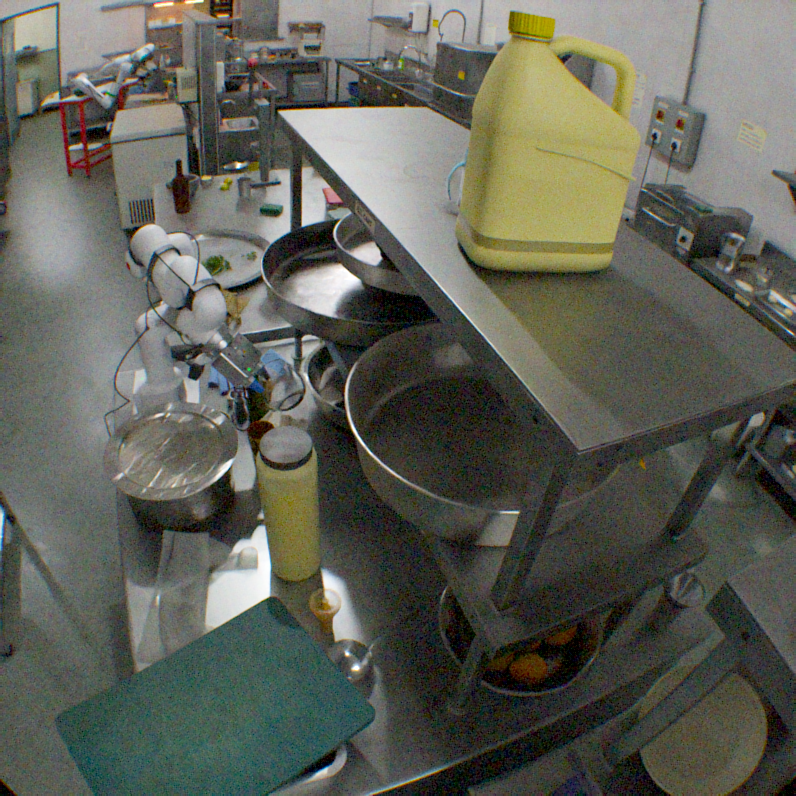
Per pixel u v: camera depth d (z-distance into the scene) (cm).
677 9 300.4
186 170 422.3
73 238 430.2
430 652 107.4
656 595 120.0
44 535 212.2
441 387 111.3
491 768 112.9
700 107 313.8
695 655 193.8
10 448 246.9
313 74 745.5
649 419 51.8
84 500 230.0
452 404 107.6
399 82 631.7
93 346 316.8
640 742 52.4
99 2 597.1
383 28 736.8
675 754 58.9
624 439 50.1
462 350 111.8
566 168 63.9
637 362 59.1
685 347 62.6
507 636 71.5
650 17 325.3
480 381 113.7
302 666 91.1
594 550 83.4
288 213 258.6
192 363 125.3
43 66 822.9
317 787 84.1
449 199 91.6
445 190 95.0
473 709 98.3
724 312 70.9
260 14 701.9
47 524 216.8
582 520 88.0
